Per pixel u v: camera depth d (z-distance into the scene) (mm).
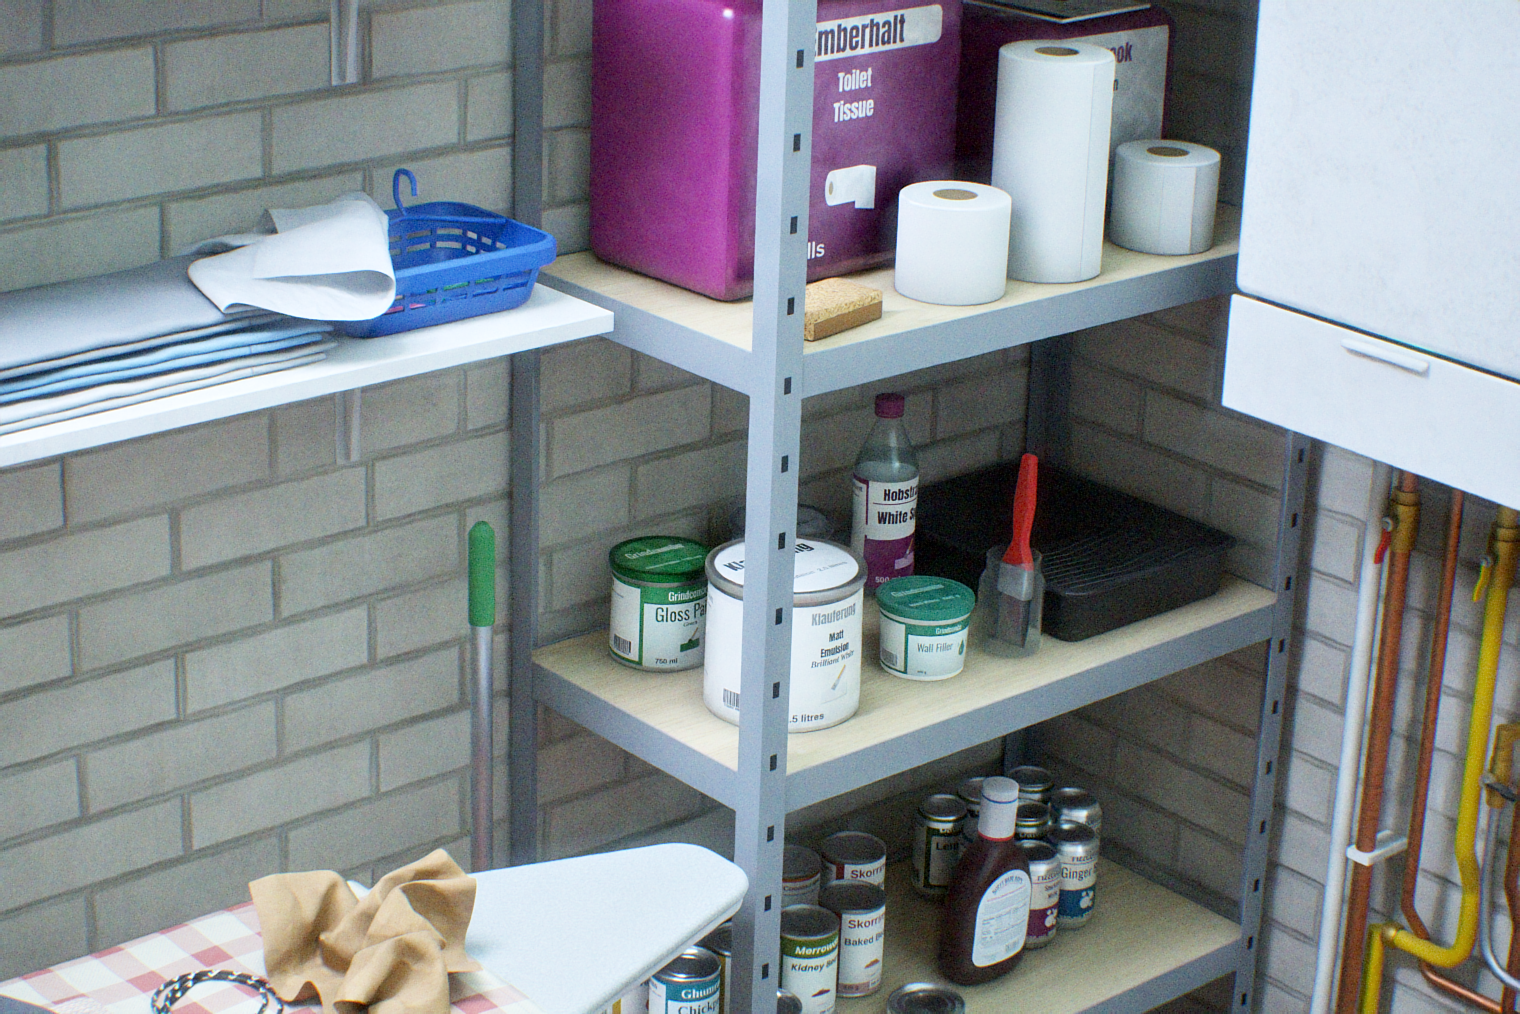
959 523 3547
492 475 3109
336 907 2683
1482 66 2722
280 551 2959
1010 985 3407
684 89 2874
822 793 2963
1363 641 3277
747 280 2912
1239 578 3443
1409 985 3416
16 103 2627
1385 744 3292
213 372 2553
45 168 2665
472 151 2973
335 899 2684
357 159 2885
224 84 2762
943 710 3079
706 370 2832
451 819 3208
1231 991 3594
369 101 2874
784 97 2664
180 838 2978
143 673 2892
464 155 2968
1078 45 3028
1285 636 3401
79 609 2823
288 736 3031
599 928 2768
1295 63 2889
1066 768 3783
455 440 3064
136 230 2746
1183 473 3526
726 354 2804
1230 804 3577
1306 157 2903
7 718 2804
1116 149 3159
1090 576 3307
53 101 2650
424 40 2896
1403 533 3198
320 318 2581
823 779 2958
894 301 2950
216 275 2611
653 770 3387
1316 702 3439
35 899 2883
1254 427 3426
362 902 2656
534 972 2688
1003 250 2950
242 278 2622
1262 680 3454
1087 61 2957
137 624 2871
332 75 2834
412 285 2679
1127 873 3672
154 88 2715
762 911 2952
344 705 3067
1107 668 3205
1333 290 2912
